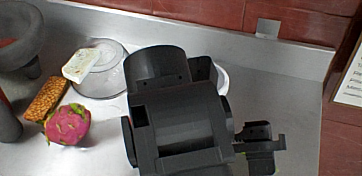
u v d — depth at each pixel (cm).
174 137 22.3
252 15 72.0
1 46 77.5
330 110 85.3
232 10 72.5
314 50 71.5
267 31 73.4
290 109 72.4
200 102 23.0
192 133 22.4
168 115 22.5
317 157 64.9
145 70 31.1
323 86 80.4
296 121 70.4
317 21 68.6
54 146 67.4
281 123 70.1
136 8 79.7
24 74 80.2
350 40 69.5
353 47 70.5
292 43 72.4
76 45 86.5
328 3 65.2
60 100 74.9
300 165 63.9
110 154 66.0
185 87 24.3
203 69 38.5
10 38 79.4
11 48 67.6
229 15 73.7
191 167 20.8
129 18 80.1
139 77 31.2
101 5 82.2
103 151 66.5
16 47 68.1
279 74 78.9
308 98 74.2
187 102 23.0
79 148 67.0
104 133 69.2
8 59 68.1
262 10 70.4
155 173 20.5
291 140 67.4
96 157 65.7
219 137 21.7
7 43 78.1
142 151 21.2
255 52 76.5
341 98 74.1
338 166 100.7
